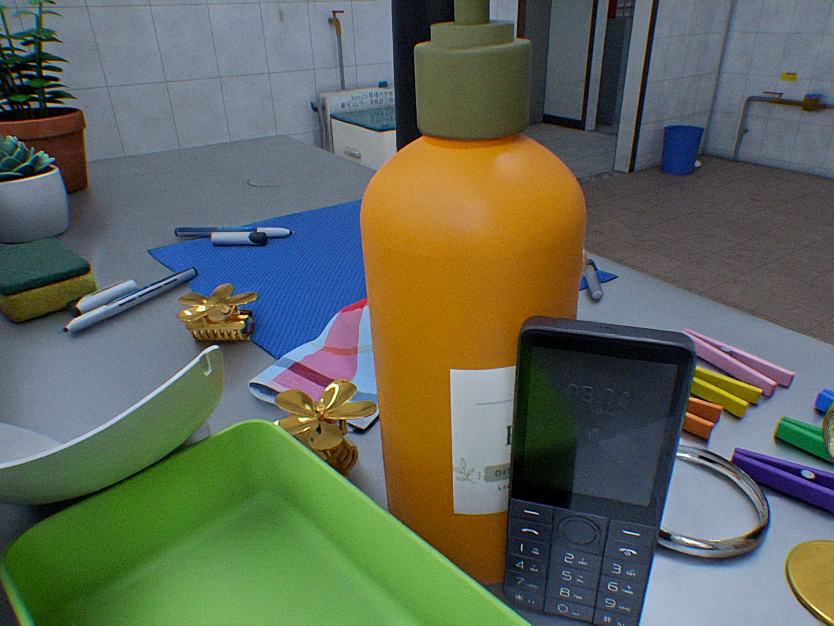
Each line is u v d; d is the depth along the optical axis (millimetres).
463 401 209
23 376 406
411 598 232
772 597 249
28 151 629
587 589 231
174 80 2269
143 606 247
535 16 5111
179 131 2344
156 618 242
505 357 201
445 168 188
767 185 3685
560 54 5234
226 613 243
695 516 287
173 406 214
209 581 257
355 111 2608
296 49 2482
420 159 194
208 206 731
